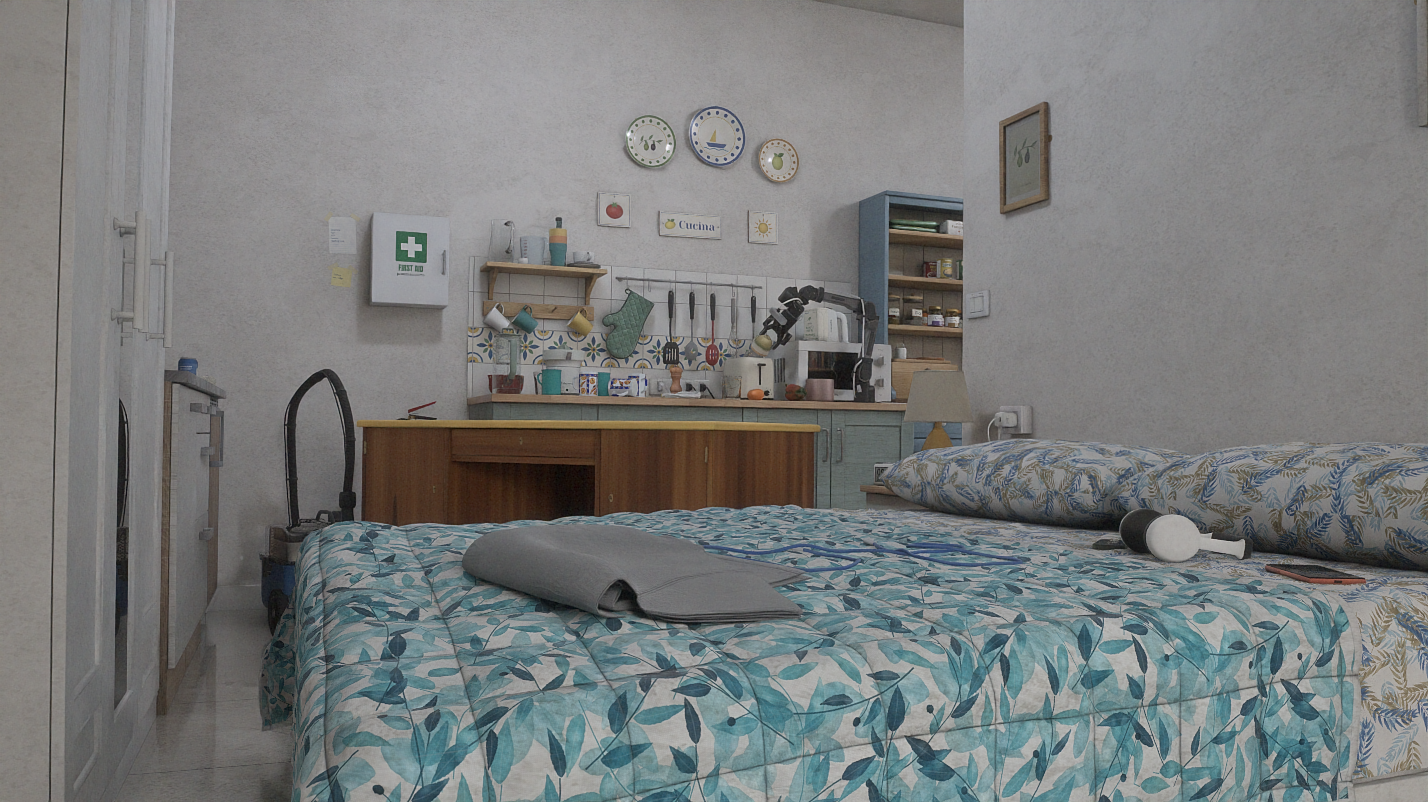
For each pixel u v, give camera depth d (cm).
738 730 92.3
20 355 151.9
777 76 507.6
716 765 91.6
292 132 428.6
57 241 153.8
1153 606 116.8
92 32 168.1
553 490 356.3
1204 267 249.7
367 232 438.9
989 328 328.2
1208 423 247.9
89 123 168.1
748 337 499.4
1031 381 308.9
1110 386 278.5
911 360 502.9
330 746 85.1
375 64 440.7
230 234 419.8
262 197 424.3
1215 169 247.0
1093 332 284.9
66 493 153.8
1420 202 200.5
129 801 200.1
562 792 86.5
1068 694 104.1
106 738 187.5
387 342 441.3
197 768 220.8
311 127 431.3
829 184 517.0
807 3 513.9
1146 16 268.0
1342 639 118.8
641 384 433.9
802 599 120.7
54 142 153.7
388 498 326.6
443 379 449.4
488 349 455.2
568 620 113.3
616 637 104.5
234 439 419.5
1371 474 155.2
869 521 224.1
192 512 302.8
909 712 97.8
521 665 97.1
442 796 83.3
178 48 413.5
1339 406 216.1
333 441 433.1
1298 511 165.7
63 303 154.0
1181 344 256.0
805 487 315.4
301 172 429.7
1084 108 289.3
